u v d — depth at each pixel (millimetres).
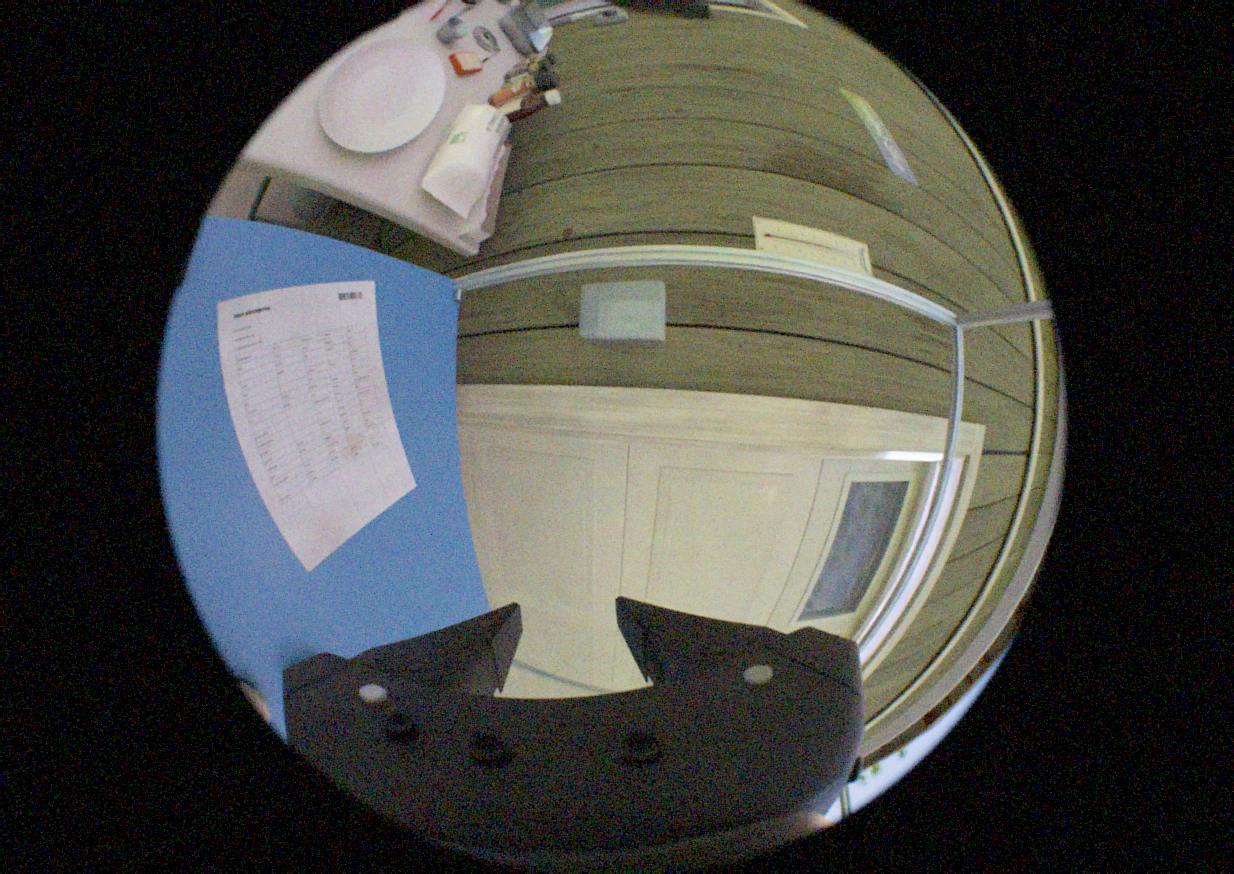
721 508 612
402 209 259
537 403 519
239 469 66
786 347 408
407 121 157
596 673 826
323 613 126
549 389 508
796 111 258
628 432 482
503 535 790
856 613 520
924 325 293
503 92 269
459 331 571
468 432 773
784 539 581
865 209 289
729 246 405
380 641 192
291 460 132
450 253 554
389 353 259
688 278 435
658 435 469
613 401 481
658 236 434
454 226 386
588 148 427
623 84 357
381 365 249
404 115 143
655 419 467
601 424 492
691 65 284
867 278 205
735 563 620
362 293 199
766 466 574
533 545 765
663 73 318
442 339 351
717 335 438
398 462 286
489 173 303
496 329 544
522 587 814
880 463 481
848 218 313
